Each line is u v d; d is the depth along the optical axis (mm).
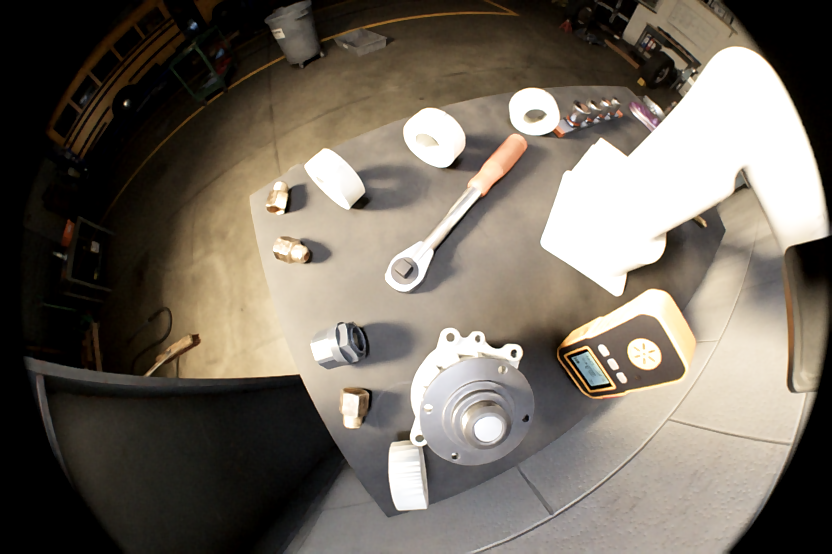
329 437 664
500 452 115
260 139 1528
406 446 180
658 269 250
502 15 2139
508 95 314
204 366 1150
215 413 309
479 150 285
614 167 197
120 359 1107
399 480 149
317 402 223
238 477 265
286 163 1451
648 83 1745
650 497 102
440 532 213
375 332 239
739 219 405
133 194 1552
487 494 265
